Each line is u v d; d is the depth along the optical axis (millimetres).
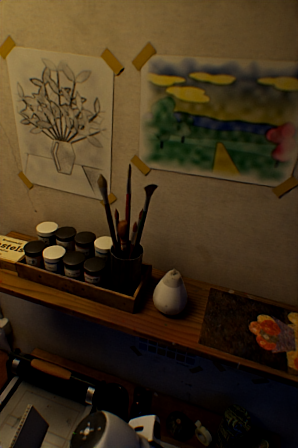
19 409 965
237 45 483
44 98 634
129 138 622
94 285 653
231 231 658
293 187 569
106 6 513
